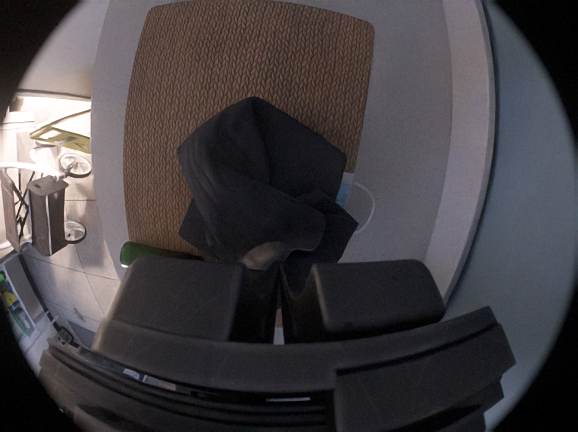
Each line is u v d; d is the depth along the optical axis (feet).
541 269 0.302
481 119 0.471
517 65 0.293
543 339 0.224
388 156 0.668
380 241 0.776
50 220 2.159
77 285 4.194
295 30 0.505
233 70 0.542
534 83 0.255
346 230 0.702
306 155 0.616
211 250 0.703
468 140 0.551
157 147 0.601
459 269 0.625
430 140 0.653
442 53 0.530
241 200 0.559
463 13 0.362
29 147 2.521
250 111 0.528
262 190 0.561
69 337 5.148
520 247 0.399
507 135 0.430
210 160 0.516
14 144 1.974
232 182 0.530
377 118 0.623
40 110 2.468
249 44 0.515
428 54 0.536
